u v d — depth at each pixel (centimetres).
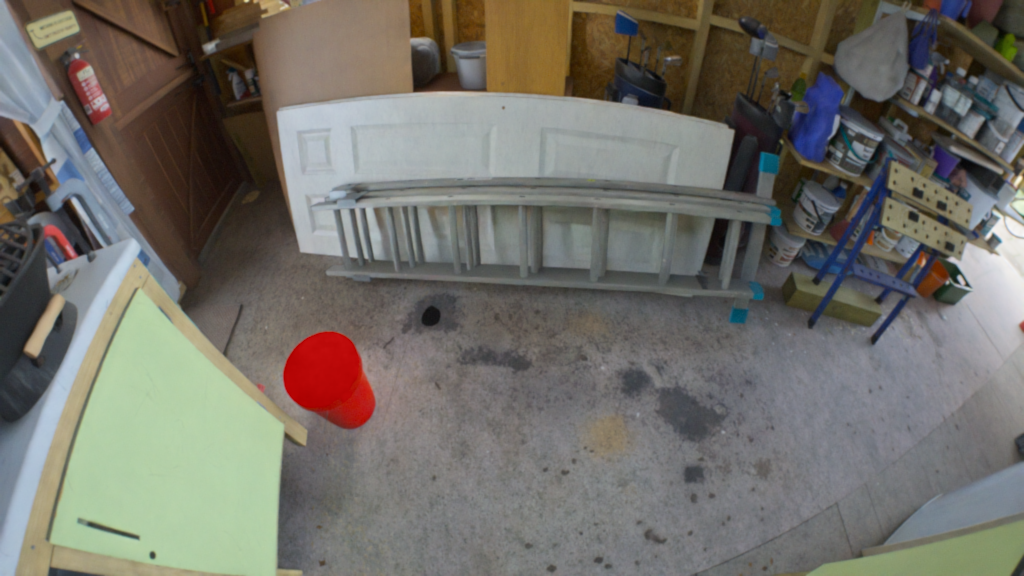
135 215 121.8
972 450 86.4
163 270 145.2
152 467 45.0
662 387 132.7
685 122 119.8
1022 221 81.9
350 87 137.9
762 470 107.3
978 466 80.1
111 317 43.0
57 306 27.8
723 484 106.3
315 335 115.3
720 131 118.2
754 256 132.9
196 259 176.1
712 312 154.3
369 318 155.4
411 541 99.0
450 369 139.9
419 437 122.5
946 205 78.5
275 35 121.9
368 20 117.8
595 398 131.2
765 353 139.1
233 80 165.6
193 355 65.8
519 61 122.9
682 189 125.8
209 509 57.6
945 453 90.9
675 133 122.9
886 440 103.7
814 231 145.1
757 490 102.8
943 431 98.1
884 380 122.7
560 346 145.8
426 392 133.7
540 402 131.0
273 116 149.4
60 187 35.0
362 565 92.3
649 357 141.3
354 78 135.1
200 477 58.3
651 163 131.6
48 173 90.1
